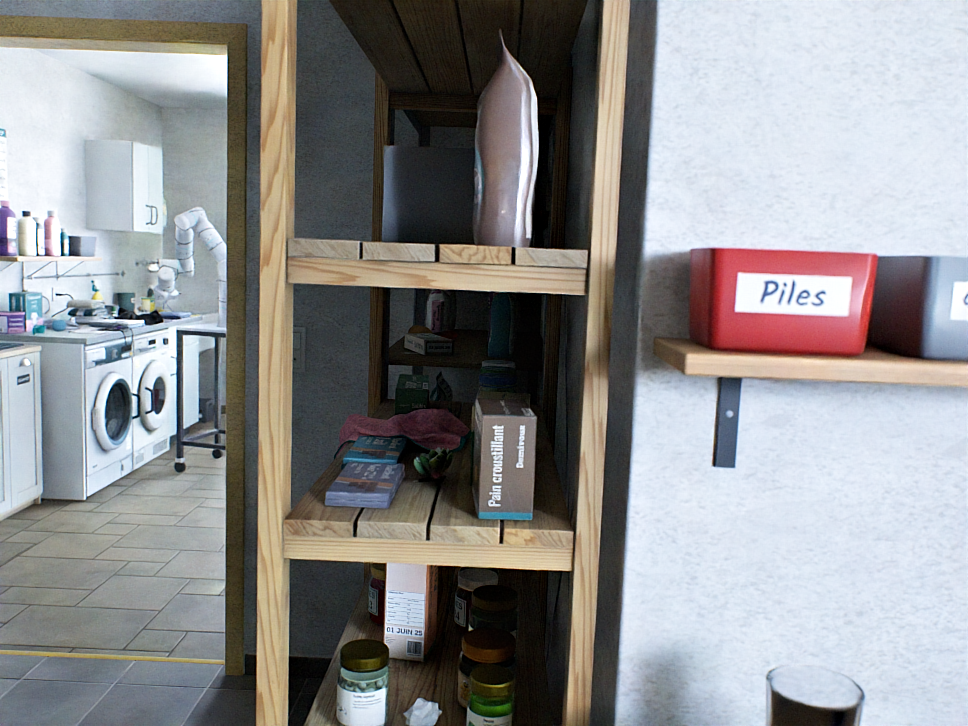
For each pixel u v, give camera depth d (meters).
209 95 6.637
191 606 3.501
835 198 0.931
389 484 1.117
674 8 0.910
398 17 1.238
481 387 2.833
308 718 1.195
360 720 1.149
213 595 3.624
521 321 2.805
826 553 0.977
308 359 2.833
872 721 0.999
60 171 5.657
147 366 5.626
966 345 0.802
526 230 1.001
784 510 0.972
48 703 2.727
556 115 1.781
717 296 0.804
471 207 1.229
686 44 0.915
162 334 5.876
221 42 2.716
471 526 1.018
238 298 2.801
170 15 2.715
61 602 3.491
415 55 1.479
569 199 2.069
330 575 2.918
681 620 0.989
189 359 6.440
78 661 3.006
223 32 2.704
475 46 1.367
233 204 2.766
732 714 1.001
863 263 0.790
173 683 2.881
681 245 0.940
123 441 5.219
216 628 3.309
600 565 1.206
